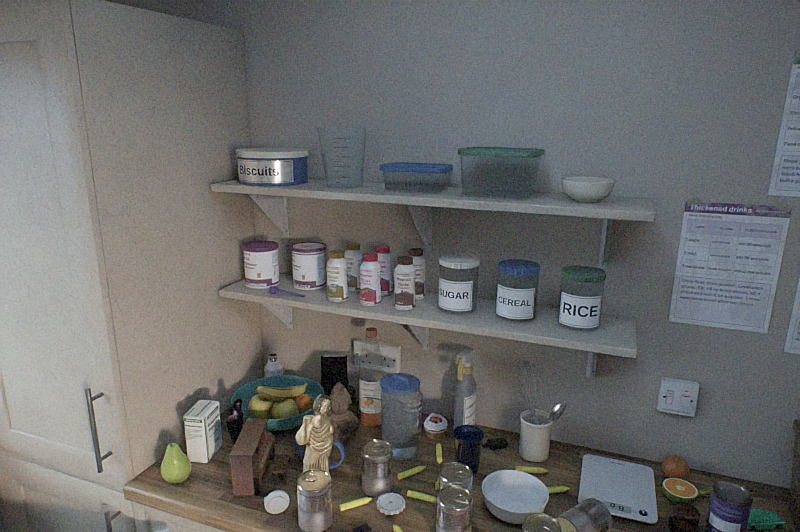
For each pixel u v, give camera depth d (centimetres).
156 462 145.1
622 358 144.3
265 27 157.5
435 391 166.8
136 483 136.9
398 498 129.5
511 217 145.7
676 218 131.6
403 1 142.0
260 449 139.0
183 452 149.5
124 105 124.8
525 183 142.2
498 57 137.1
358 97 152.7
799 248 124.1
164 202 138.9
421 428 160.9
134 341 134.7
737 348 133.8
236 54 158.4
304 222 168.7
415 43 143.5
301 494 119.3
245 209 169.9
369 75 150.0
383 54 147.2
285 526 123.1
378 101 150.9
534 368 153.7
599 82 130.4
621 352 122.1
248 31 159.7
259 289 159.7
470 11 136.8
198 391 158.5
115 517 140.1
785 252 125.3
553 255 144.2
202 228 152.9
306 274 158.1
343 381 171.7
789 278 126.3
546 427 143.7
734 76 120.6
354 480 138.8
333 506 129.5
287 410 158.4
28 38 113.9
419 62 144.3
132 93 126.4
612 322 136.9
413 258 149.9
